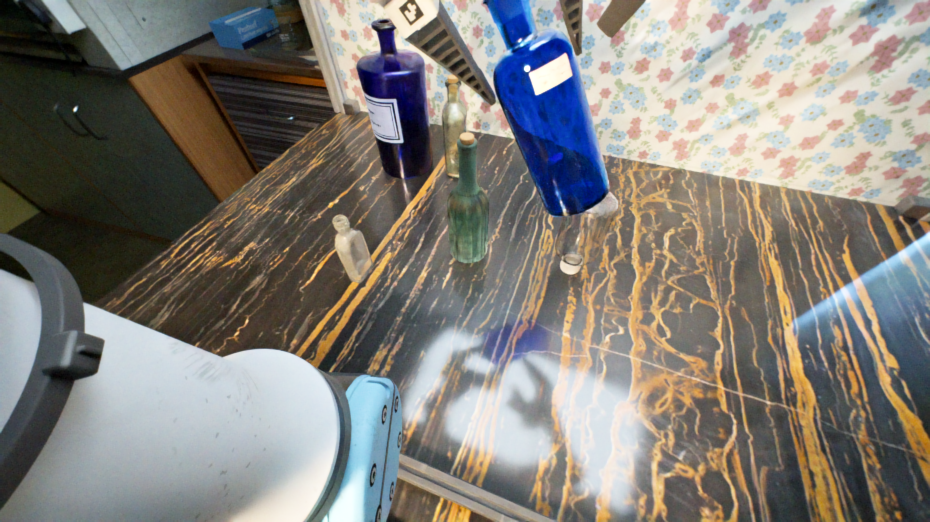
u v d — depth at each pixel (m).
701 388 0.402
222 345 0.446
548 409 0.390
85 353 0.057
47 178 1.564
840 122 0.537
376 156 0.717
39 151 1.394
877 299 0.477
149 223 1.610
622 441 0.368
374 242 0.560
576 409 0.389
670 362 0.423
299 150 0.735
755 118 0.571
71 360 0.055
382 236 0.568
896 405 0.388
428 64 0.698
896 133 0.523
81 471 0.064
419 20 0.248
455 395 0.401
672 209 0.600
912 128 0.513
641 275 0.509
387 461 0.202
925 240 0.545
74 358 0.056
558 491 0.340
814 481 0.343
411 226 0.582
